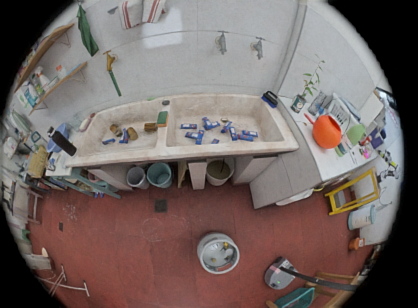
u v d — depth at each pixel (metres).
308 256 0.853
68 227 0.952
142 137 0.816
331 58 0.302
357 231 0.714
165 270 0.908
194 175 0.958
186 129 0.845
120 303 0.553
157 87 0.690
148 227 1.130
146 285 0.786
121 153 0.540
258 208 1.231
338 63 0.300
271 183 0.904
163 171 1.382
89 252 0.860
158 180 1.377
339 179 0.818
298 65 0.460
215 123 0.842
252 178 1.190
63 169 0.564
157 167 1.288
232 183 1.335
